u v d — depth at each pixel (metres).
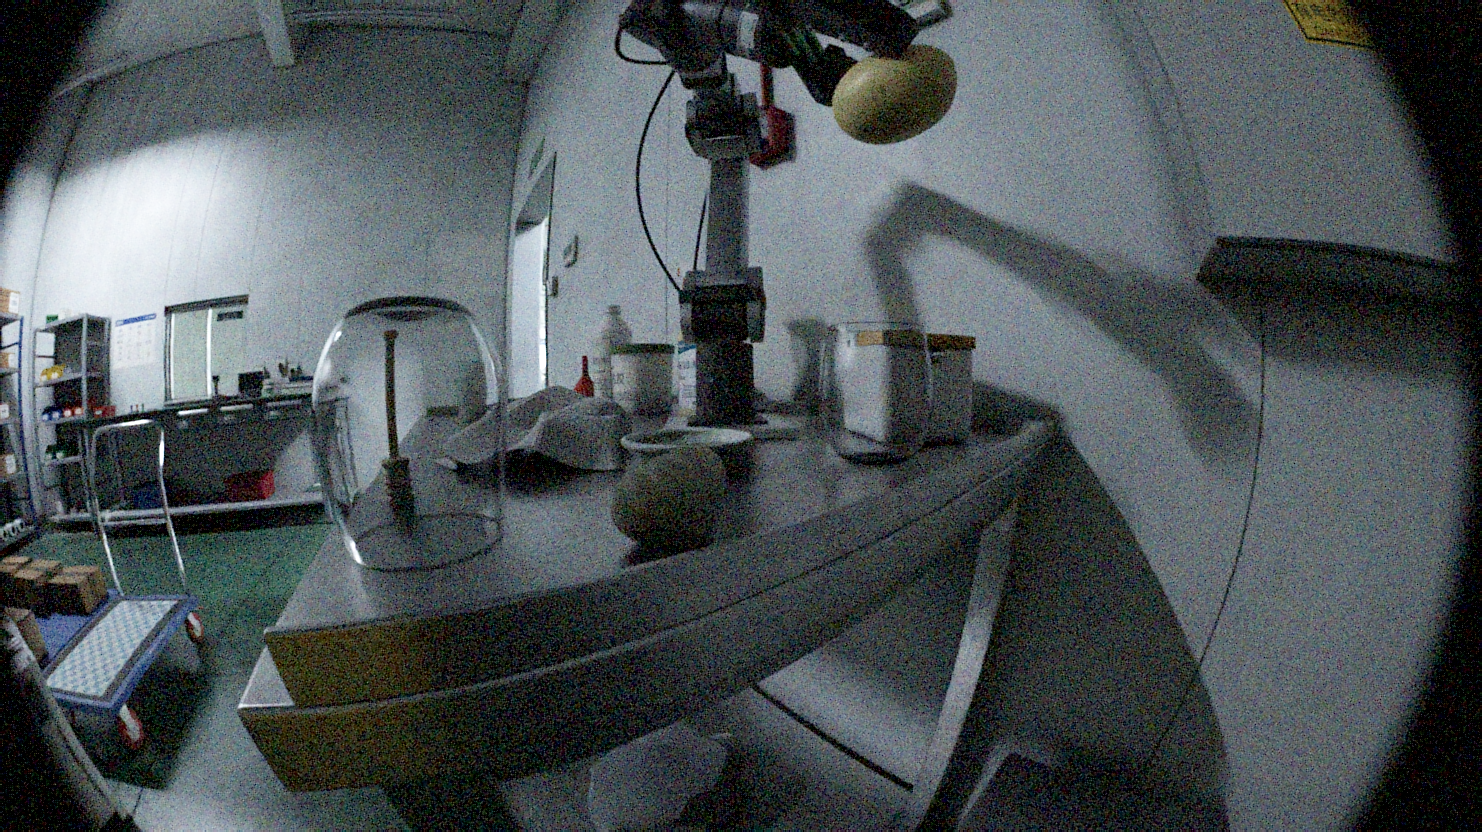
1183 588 0.265
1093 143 0.305
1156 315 0.292
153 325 1.224
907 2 0.416
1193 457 0.267
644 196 1.154
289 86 1.625
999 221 0.428
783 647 0.136
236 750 0.366
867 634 0.643
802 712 0.776
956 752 0.435
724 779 0.522
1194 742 0.199
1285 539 0.162
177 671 0.428
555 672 0.088
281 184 1.885
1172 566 0.281
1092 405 0.366
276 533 1.733
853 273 0.623
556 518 0.196
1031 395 0.427
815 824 0.473
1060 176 0.351
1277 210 0.101
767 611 0.129
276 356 2.128
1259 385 0.197
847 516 0.150
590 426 0.342
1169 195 0.248
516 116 3.093
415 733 0.065
